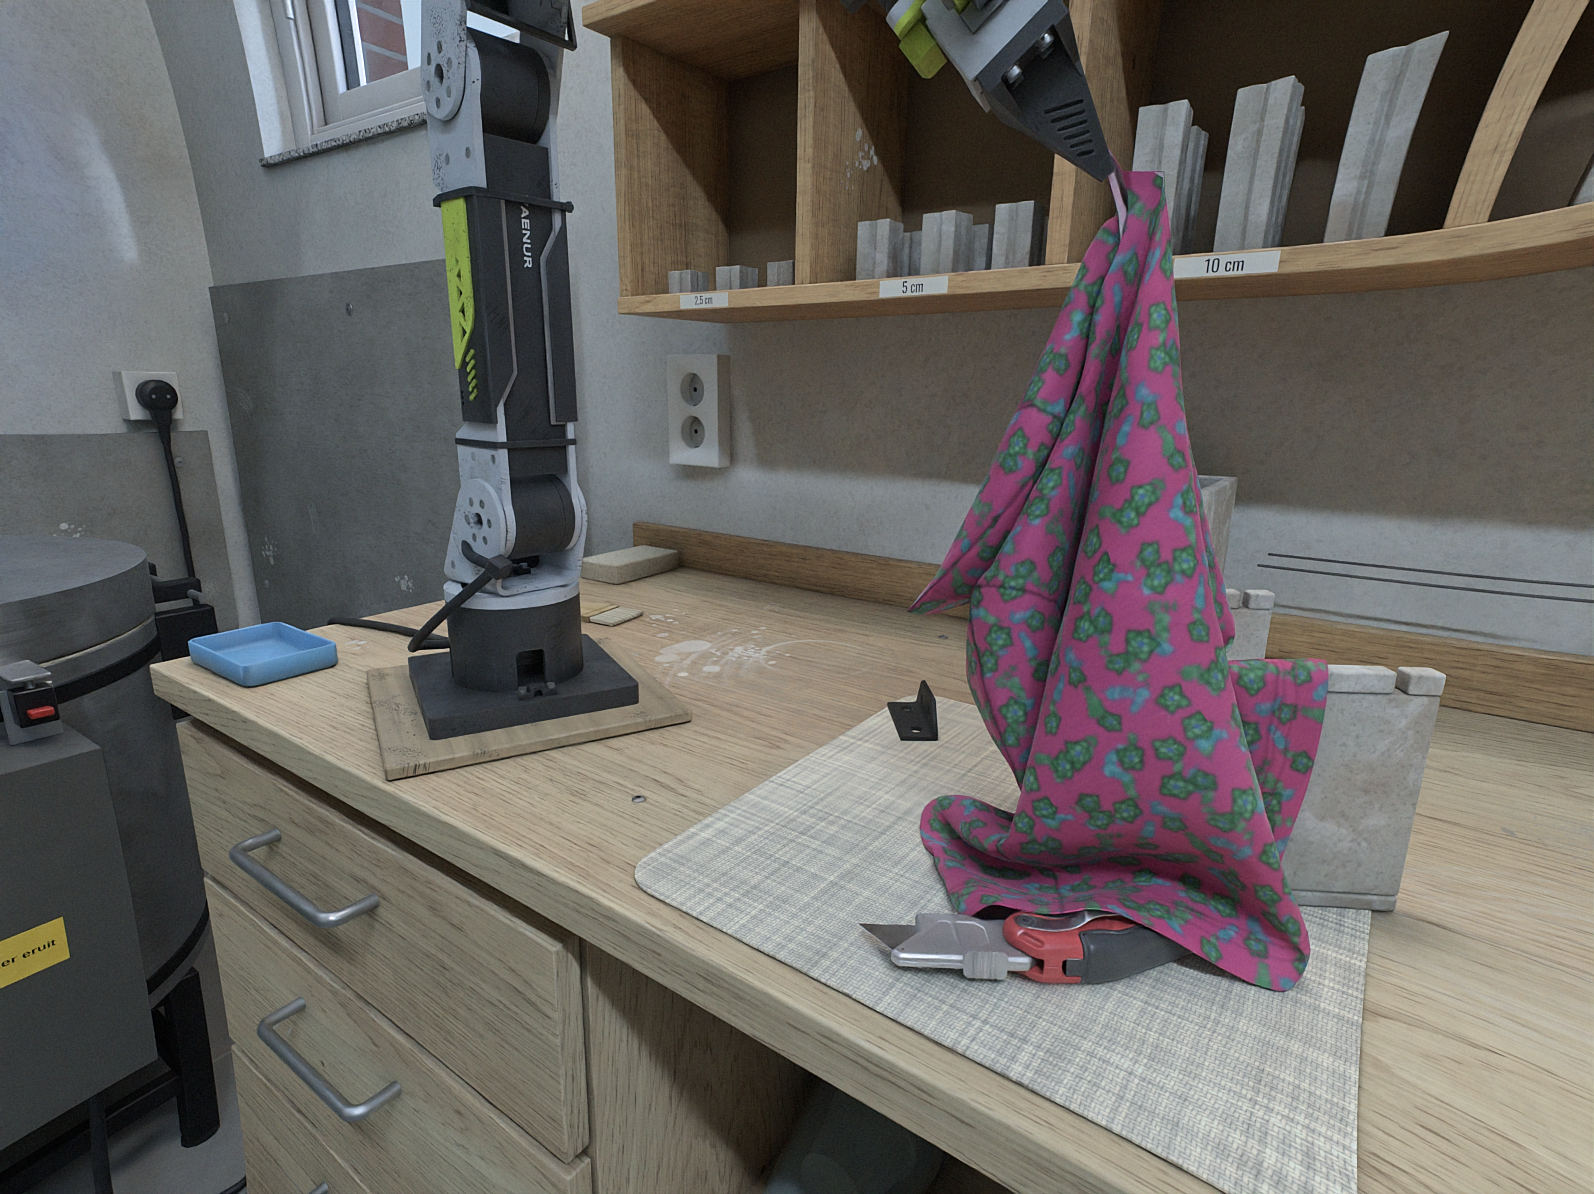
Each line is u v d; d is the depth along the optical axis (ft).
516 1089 1.663
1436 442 2.090
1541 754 1.889
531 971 1.543
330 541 5.353
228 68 5.088
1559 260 1.755
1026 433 1.232
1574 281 1.931
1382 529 2.185
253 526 5.978
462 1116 1.829
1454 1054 1.061
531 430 1.851
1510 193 1.943
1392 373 2.112
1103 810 1.168
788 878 1.364
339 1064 2.200
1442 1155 0.936
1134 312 1.165
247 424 5.711
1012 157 2.521
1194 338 2.349
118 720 3.601
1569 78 1.892
